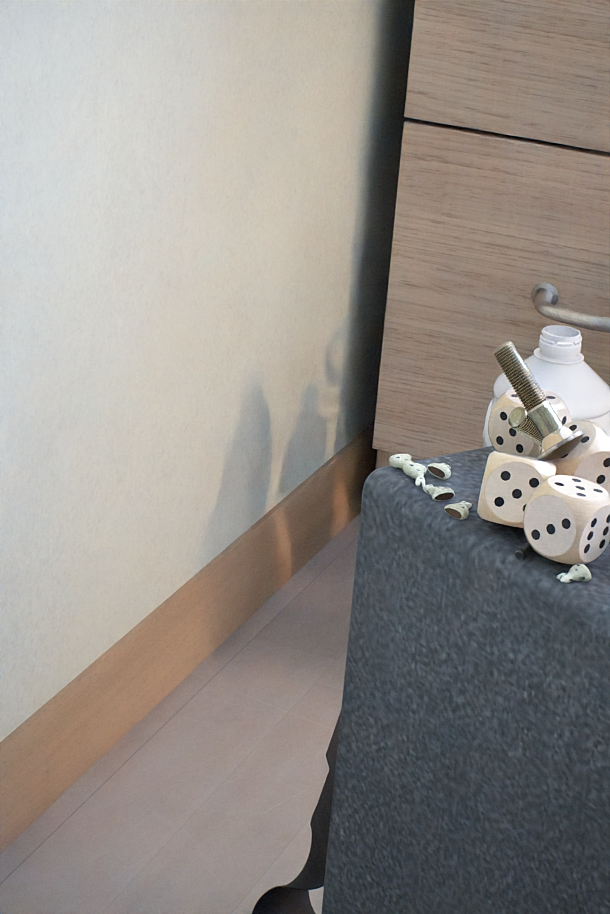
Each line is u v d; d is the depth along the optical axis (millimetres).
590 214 1609
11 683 1297
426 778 1029
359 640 1057
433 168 1645
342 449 1771
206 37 1358
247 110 1443
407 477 1028
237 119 1431
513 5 1581
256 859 1311
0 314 1186
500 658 969
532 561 952
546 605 938
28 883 1269
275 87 1479
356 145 1652
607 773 922
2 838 1295
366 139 1670
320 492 1718
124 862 1297
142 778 1387
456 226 1652
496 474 961
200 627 1532
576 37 1571
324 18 1536
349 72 1605
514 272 1647
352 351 1746
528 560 953
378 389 1721
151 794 1370
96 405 1324
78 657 1378
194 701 1485
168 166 1347
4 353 1200
